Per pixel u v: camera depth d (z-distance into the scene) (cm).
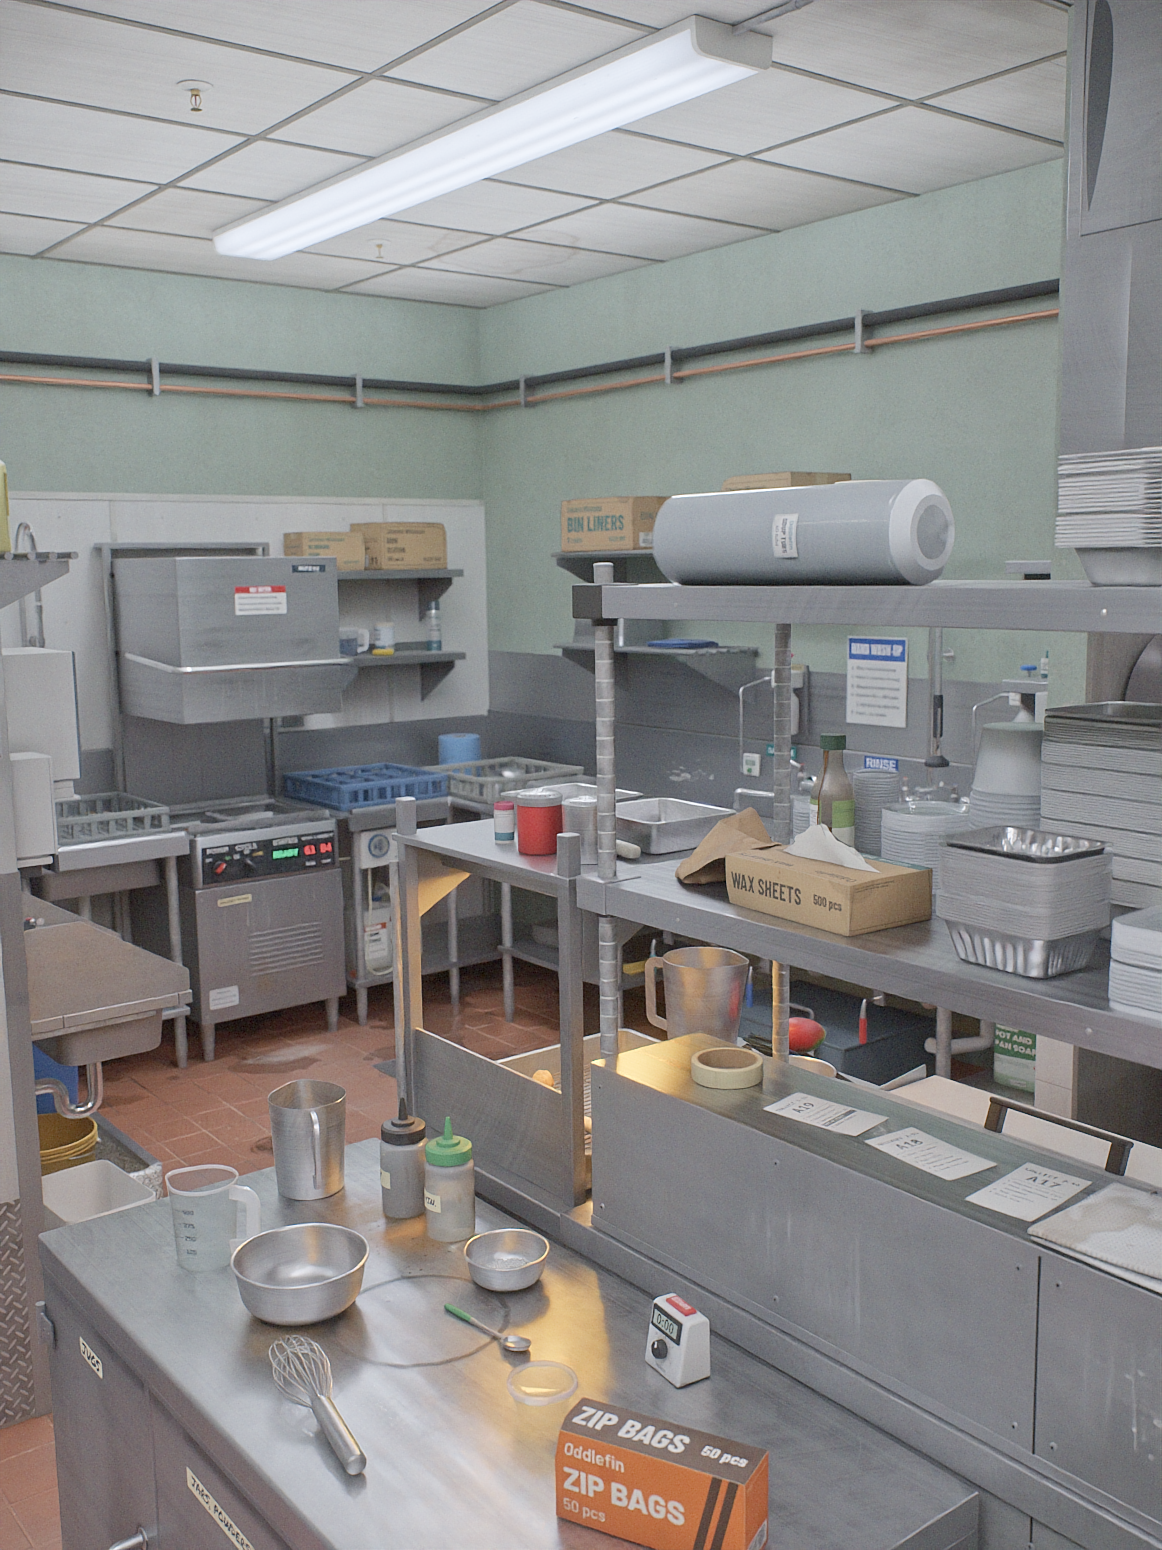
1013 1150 163.3
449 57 333.1
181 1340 177.3
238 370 585.8
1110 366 292.4
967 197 450.6
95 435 559.0
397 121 379.8
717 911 176.0
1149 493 130.9
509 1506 145.0
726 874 180.1
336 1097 223.3
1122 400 290.9
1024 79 354.1
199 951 532.0
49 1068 423.1
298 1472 151.0
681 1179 181.6
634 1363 170.7
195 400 582.0
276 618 534.9
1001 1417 145.7
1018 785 171.1
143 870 526.6
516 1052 546.9
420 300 633.8
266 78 345.1
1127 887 155.1
